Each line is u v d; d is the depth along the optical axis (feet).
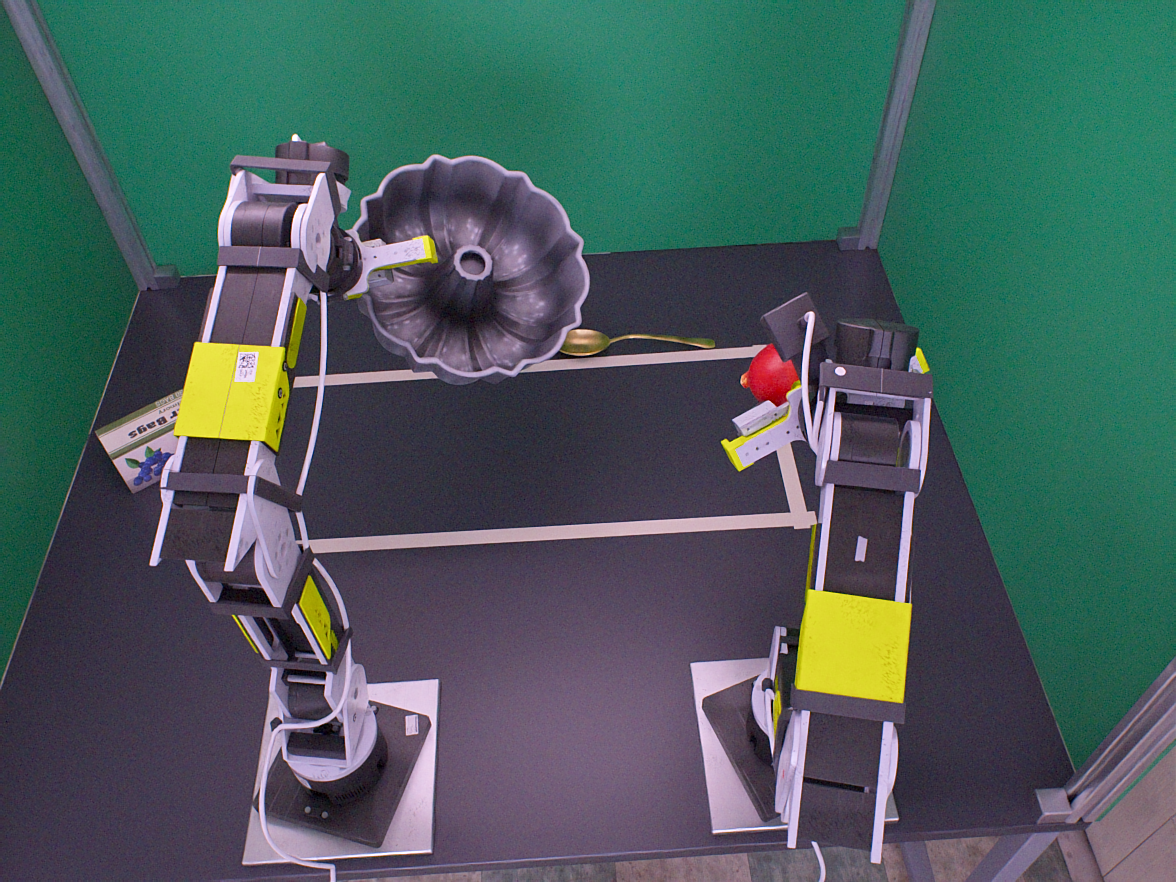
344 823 3.340
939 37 4.296
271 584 2.516
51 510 4.235
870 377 2.361
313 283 2.631
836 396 2.657
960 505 4.228
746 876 5.607
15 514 3.962
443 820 3.424
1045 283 3.483
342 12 4.290
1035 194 3.517
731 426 4.543
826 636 2.251
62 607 4.009
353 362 4.867
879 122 4.851
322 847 3.340
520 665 3.795
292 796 3.404
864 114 4.813
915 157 4.668
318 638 2.842
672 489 4.319
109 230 4.939
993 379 3.957
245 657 3.845
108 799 3.499
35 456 4.135
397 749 3.502
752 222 5.262
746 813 3.379
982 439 4.098
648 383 4.729
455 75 4.539
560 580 4.035
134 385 4.802
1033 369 3.612
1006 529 3.920
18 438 4.016
